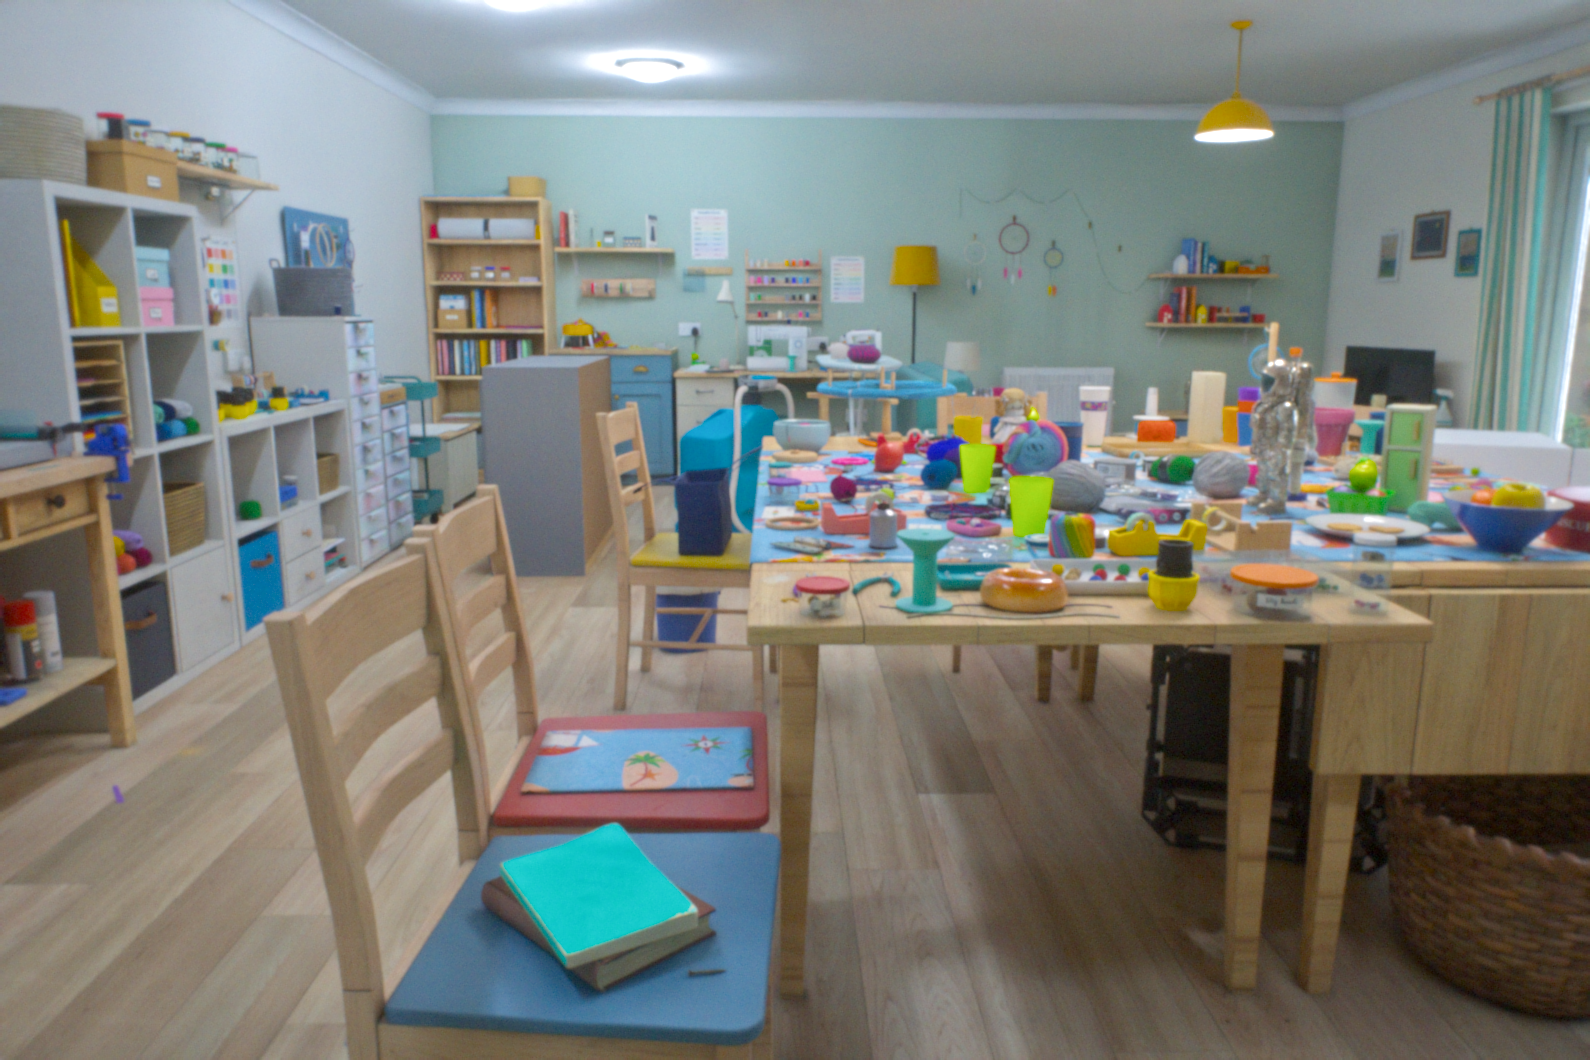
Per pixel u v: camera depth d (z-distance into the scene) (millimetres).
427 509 5660
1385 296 6859
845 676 3529
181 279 3524
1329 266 7524
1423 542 1939
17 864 2328
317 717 1077
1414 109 6545
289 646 1058
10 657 2669
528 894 1259
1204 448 3061
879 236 7415
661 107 7204
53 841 2429
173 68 4135
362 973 1122
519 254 7345
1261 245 7486
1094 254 7471
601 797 1617
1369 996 1897
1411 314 6579
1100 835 2474
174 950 2021
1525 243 5382
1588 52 5144
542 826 1562
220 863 2335
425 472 5926
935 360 7581
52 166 2898
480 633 3978
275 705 3257
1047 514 1973
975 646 3845
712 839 1491
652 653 3756
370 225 6144
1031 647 3837
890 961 1994
